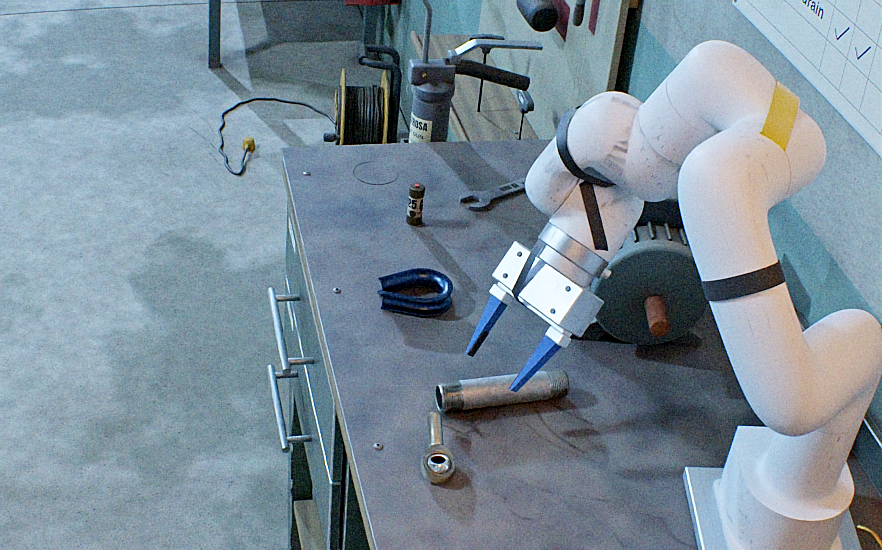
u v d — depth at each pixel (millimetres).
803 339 1022
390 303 1546
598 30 2085
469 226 1718
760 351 1028
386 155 1857
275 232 3267
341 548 1649
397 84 3314
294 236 1762
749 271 1012
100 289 2993
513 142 1927
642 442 1387
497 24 2671
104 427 2596
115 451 2541
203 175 3470
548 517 1278
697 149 1036
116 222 3239
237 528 2404
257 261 3153
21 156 3474
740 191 1005
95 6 4384
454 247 1673
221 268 3113
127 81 3906
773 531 1192
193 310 2962
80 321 2883
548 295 1274
